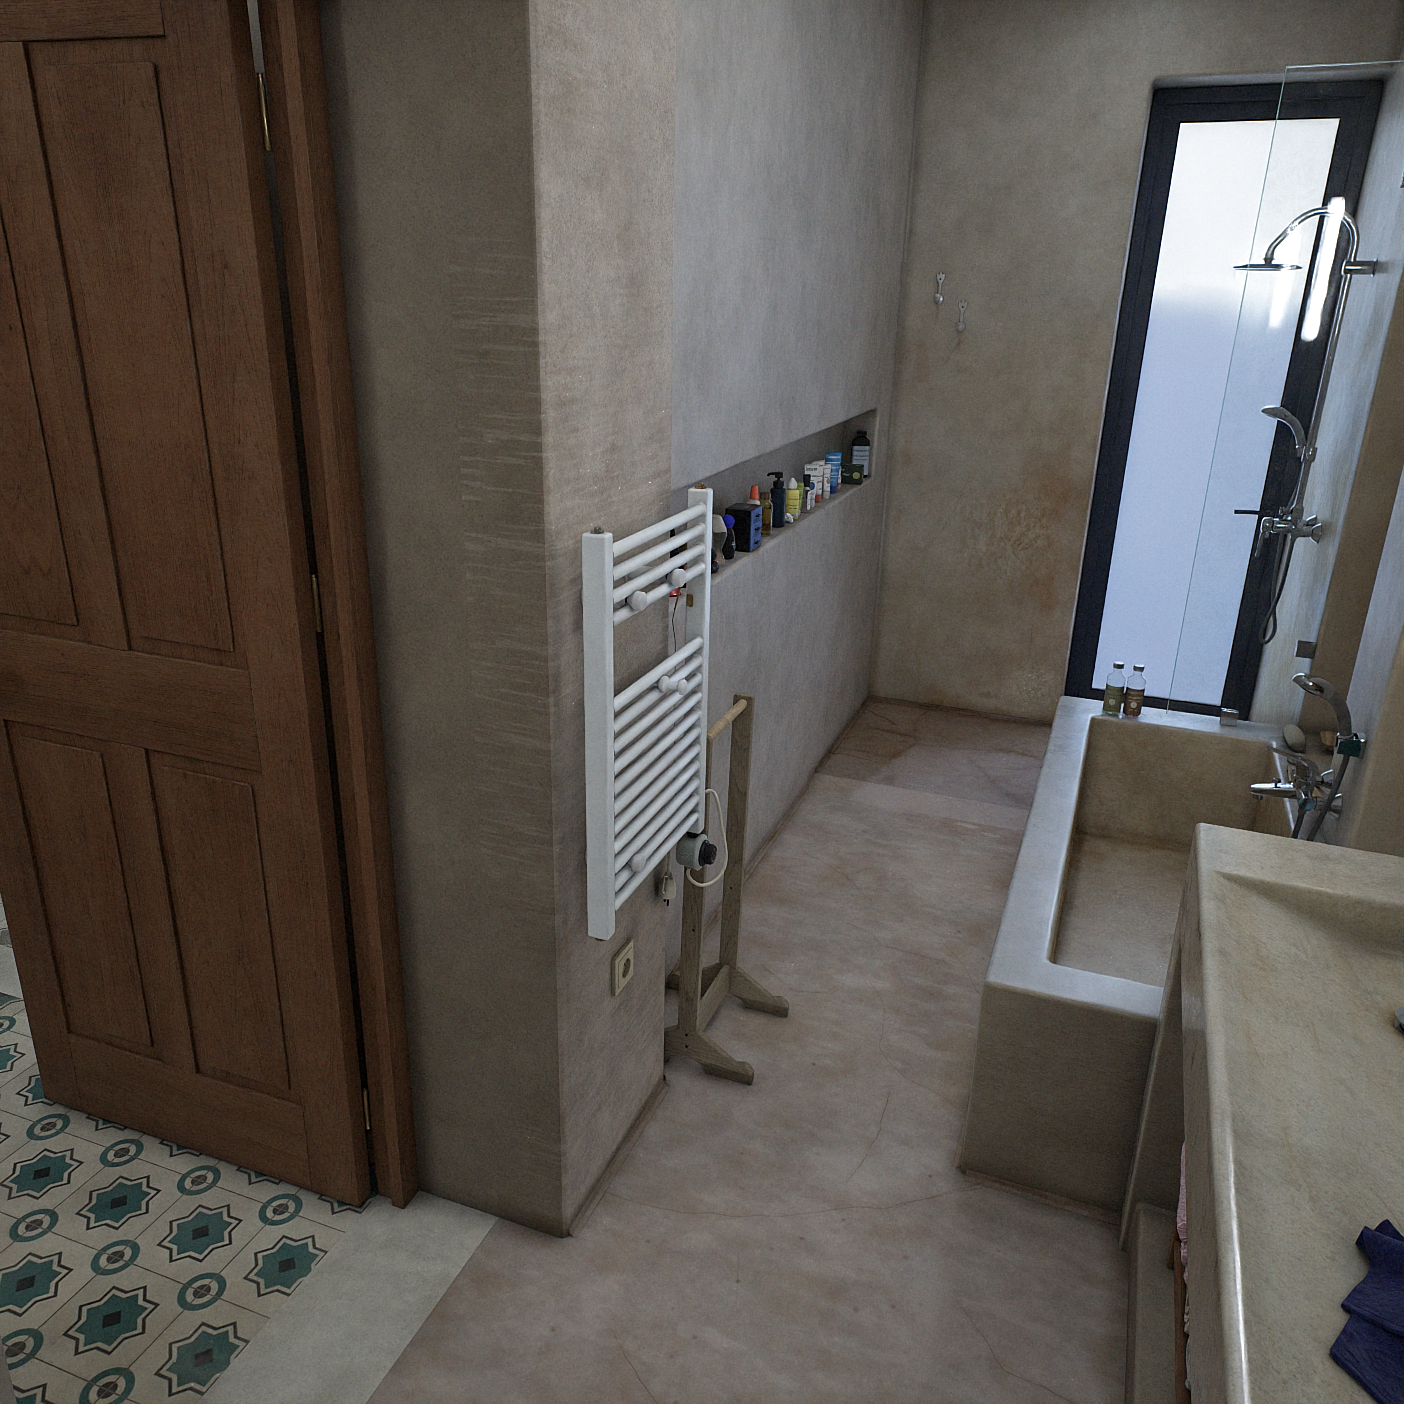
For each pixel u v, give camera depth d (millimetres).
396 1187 2191
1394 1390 988
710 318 2529
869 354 3969
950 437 4392
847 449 4336
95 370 1775
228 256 1611
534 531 1676
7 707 2097
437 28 1487
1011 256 4112
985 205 4090
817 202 3143
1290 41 3630
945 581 4580
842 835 3716
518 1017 2005
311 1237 2139
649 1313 1999
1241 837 1864
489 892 1935
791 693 3659
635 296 1826
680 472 2496
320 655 2111
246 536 1764
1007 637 4562
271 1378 1871
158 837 2065
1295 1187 1181
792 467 3747
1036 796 2944
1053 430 4249
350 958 2343
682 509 2888
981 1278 2086
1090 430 4203
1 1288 2027
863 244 3671
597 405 1757
